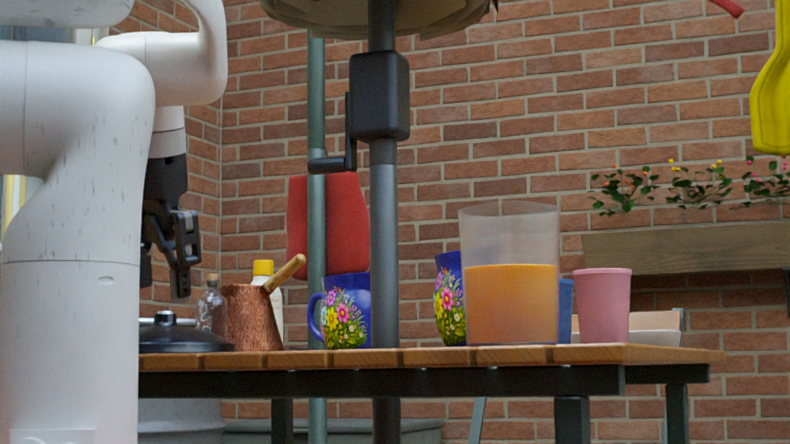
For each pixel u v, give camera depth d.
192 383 1.224
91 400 0.748
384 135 1.530
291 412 1.926
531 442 4.133
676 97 4.093
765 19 4.012
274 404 1.916
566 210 4.191
